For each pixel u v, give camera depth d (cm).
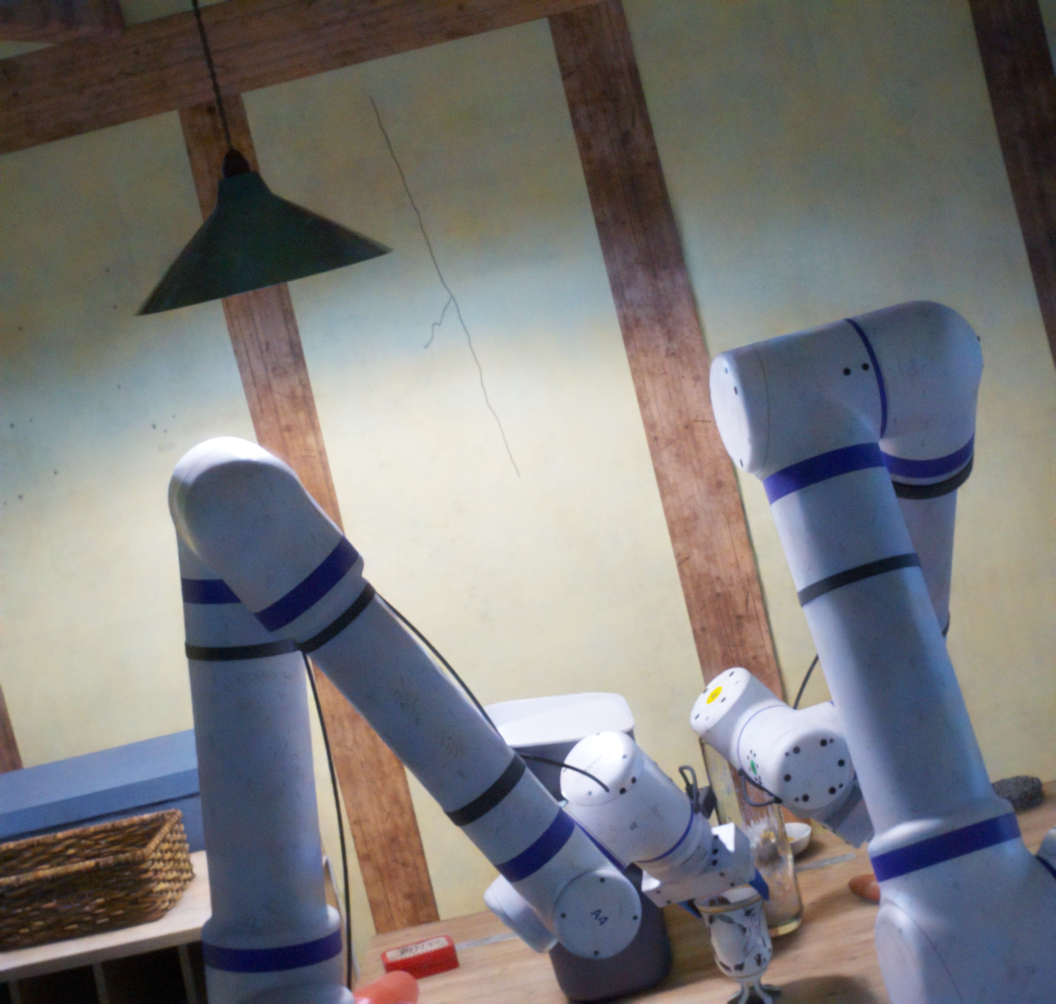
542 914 300.1
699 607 394.6
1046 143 383.6
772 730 329.8
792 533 288.3
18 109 388.1
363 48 385.1
